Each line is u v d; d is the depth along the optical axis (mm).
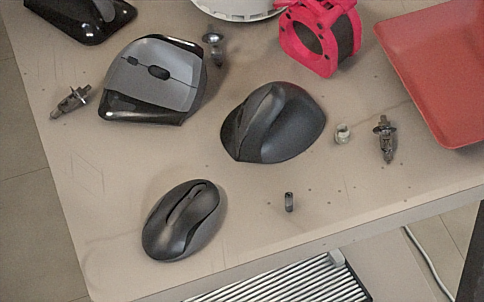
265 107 964
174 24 1099
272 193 973
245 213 960
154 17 1105
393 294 1565
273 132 983
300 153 1001
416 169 990
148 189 976
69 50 1077
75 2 1057
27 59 1069
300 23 1058
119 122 1022
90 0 1054
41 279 1831
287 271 1557
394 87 1049
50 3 1076
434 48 1077
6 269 1843
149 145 1006
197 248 938
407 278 1581
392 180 982
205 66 1039
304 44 1062
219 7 1074
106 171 988
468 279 1276
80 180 982
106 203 966
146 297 912
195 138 1011
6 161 1980
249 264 935
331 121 1024
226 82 1053
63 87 1048
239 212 961
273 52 1077
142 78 997
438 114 1026
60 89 1046
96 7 1089
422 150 1003
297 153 997
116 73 1000
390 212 961
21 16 1104
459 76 1055
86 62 1068
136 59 988
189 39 1087
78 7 1060
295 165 992
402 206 965
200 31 1094
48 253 1862
